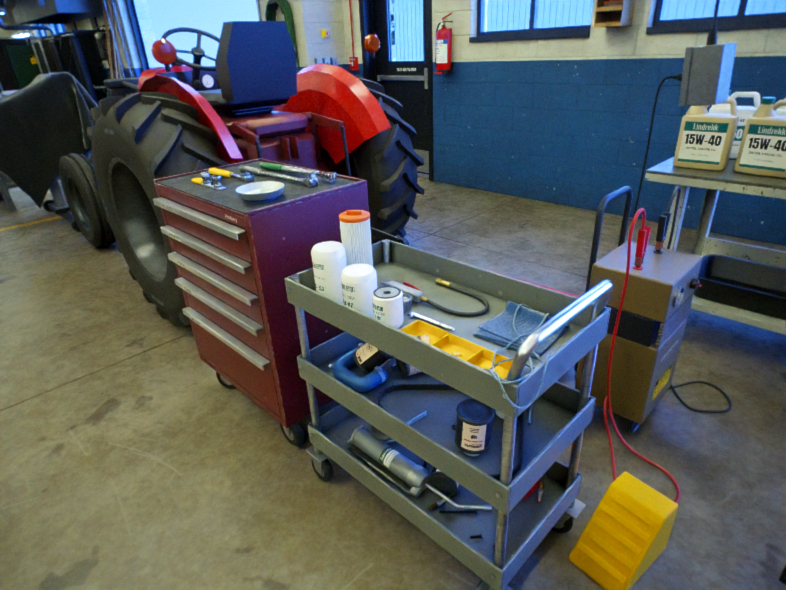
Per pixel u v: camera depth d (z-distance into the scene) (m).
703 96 1.713
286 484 1.733
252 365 1.786
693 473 1.700
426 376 1.519
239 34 2.474
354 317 1.221
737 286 2.172
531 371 0.959
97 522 1.624
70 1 9.379
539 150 4.494
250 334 1.701
